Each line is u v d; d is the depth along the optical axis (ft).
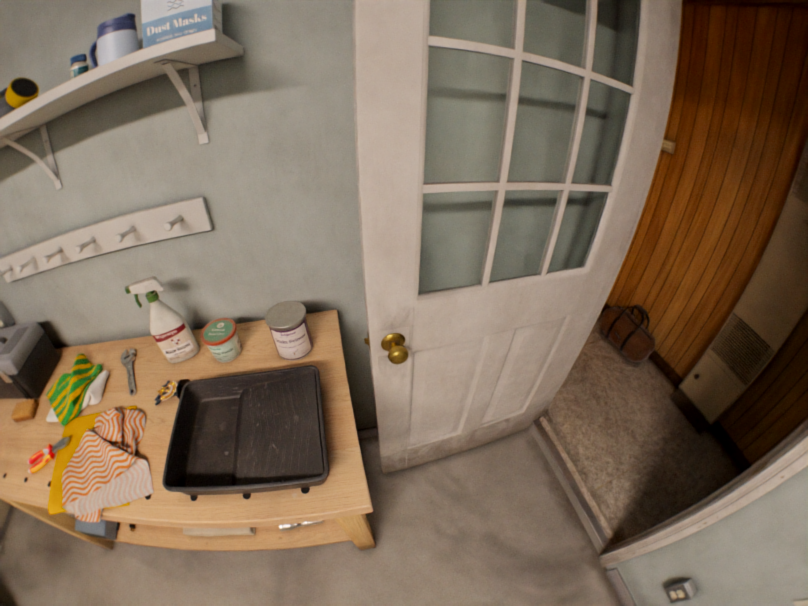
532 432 4.911
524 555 3.231
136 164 1.786
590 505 3.708
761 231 3.168
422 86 1.480
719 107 3.287
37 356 1.809
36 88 0.800
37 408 1.630
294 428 1.849
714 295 4.400
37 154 1.298
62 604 1.369
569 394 5.539
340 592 2.853
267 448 1.743
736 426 3.739
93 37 1.035
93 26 0.980
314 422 1.880
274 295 2.879
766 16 1.546
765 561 0.853
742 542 1.136
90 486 1.272
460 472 4.376
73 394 1.757
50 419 1.564
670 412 4.905
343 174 2.379
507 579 2.971
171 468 1.476
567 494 3.922
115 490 1.333
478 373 3.306
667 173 5.018
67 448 1.455
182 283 2.512
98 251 1.981
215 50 1.260
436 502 3.982
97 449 1.508
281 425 1.872
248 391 2.125
